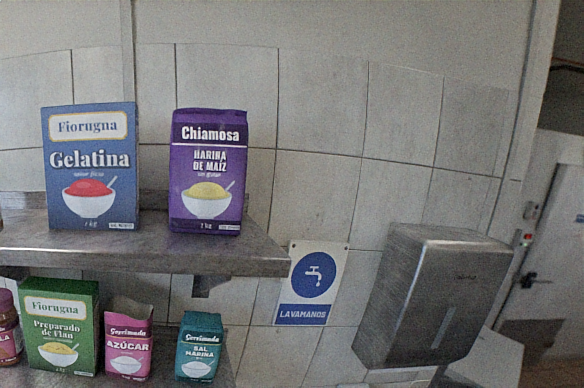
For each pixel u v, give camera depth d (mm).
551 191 1120
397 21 370
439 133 416
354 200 525
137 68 546
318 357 670
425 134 428
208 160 431
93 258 436
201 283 651
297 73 473
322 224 562
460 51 343
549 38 256
